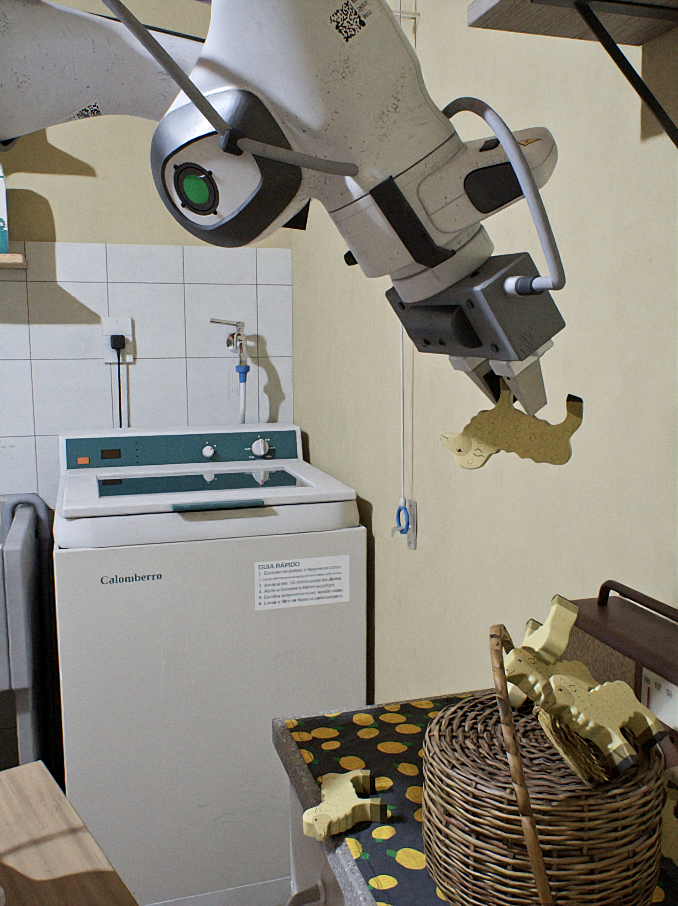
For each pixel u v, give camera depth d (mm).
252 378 2354
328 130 449
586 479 1006
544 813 506
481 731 593
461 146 475
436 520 1447
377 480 1732
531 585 1143
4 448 2185
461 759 552
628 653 735
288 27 429
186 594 1647
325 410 2083
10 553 1652
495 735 587
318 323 2110
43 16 563
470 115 1256
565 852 513
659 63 849
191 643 1663
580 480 1019
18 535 1742
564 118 1017
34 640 1844
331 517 1715
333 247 1957
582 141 983
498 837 520
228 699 1702
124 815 1670
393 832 683
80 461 2046
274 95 452
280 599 1706
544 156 443
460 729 592
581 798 509
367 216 469
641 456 904
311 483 1818
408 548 1580
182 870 1722
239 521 1659
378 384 1701
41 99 583
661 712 694
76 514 1572
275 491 1717
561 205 1032
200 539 1641
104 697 1626
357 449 1851
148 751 1667
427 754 571
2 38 545
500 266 468
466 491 1327
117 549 1596
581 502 1019
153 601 1629
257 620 1698
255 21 434
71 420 2225
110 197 2183
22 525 1833
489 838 527
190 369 2300
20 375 2173
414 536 1536
